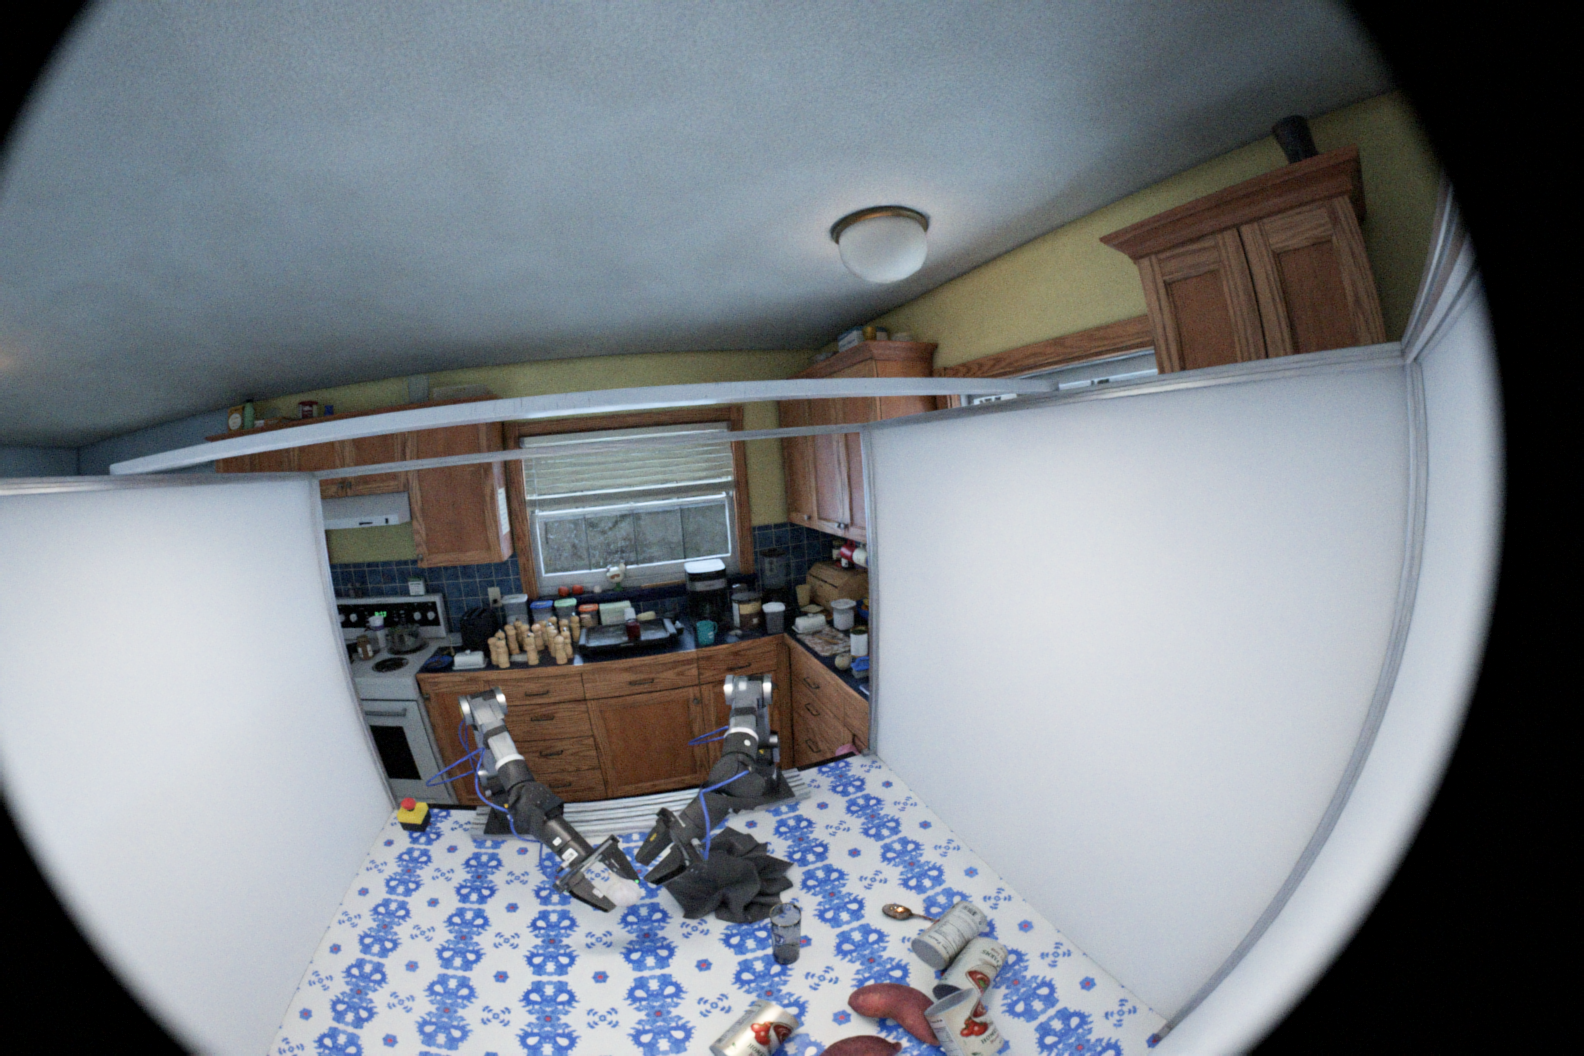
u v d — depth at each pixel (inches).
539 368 97.86
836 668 68.35
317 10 9.80
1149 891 10.89
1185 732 12.56
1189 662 13.24
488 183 31.99
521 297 59.74
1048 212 39.58
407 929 19.09
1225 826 8.38
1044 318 48.55
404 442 79.52
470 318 64.02
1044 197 36.57
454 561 82.04
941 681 33.85
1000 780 25.54
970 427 29.77
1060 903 16.68
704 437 40.58
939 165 33.89
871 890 25.56
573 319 73.15
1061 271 44.27
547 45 18.79
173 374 45.39
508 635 81.50
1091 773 17.88
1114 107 20.27
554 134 27.67
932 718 34.79
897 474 39.74
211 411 74.72
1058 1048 6.74
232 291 32.58
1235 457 11.51
